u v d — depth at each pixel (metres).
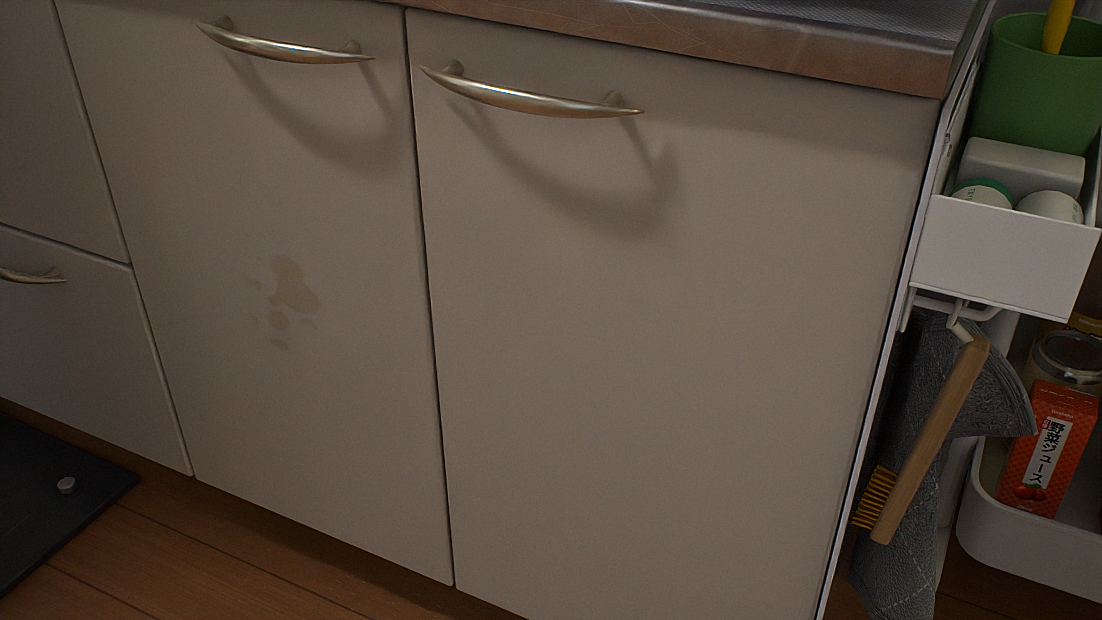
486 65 0.557
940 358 0.640
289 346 0.783
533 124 0.564
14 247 0.893
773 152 0.505
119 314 0.872
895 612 0.690
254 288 0.763
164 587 0.965
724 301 0.569
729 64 0.493
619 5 0.485
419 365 0.723
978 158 0.523
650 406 0.639
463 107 0.580
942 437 0.577
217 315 0.805
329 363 0.771
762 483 0.630
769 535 0.652
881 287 0.518
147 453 0.986
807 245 0.525
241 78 0.650
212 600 0.952
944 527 0.897
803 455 0.603
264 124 0.663
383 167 0.634
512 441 0.720
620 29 0.491
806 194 0.509
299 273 0.729
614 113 0.517
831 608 0.773
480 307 0.662
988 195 0.503
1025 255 0.465
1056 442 0.815
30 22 0.717
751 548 0.666
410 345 0.715
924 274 0.493
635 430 0.657
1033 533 0.780
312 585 0.967
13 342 0.991
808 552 0.644
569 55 0.529
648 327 0.605
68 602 0.950
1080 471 0.906
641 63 0.513
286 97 0.640
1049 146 0.541
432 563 0.856
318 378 0.788
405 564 0.877
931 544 0.664
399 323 0.708
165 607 0.945
